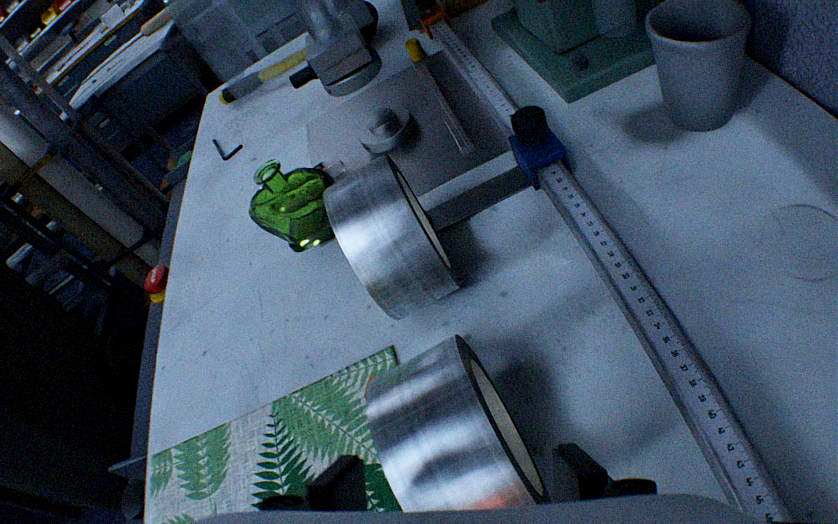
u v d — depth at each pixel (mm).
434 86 521
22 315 1279
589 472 107
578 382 281
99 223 1754
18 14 2911
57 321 1418
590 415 266
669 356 246
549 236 353
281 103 691
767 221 282
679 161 340
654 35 301
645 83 403
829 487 185
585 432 262
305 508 101
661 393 255
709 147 335
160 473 372
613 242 303
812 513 182
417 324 357
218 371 416
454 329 341
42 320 1353
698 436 221
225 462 352
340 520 73
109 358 1628
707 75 297
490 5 610
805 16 287
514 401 292
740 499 189
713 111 323
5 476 1113
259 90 766
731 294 268
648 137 365
